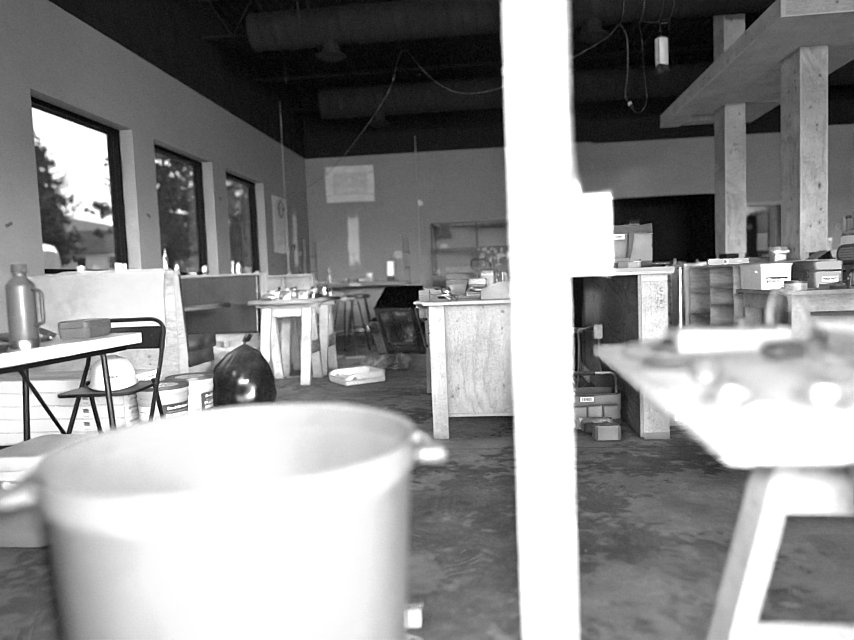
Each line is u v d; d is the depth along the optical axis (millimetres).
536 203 880
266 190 10069
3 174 4680
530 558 916
